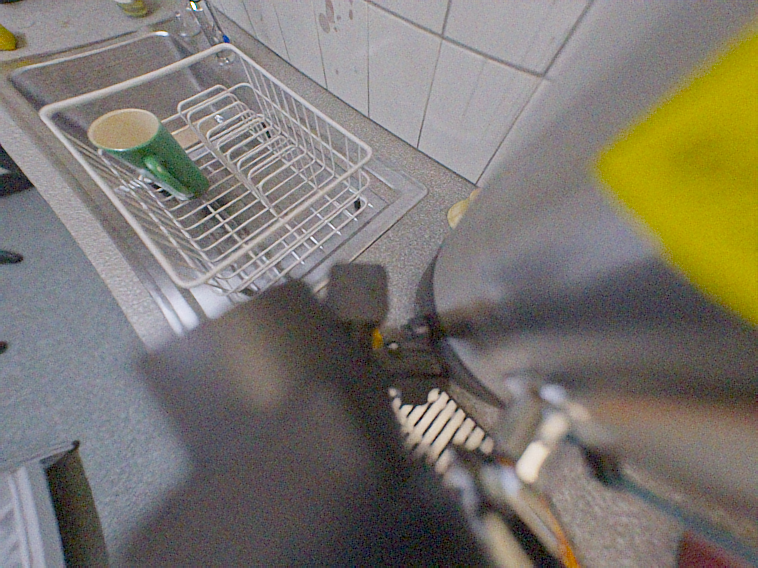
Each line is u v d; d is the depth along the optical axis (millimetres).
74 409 1129
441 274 189
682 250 50
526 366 111
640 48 57
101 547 948
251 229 393
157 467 1020
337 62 455
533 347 99
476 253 123
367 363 141
